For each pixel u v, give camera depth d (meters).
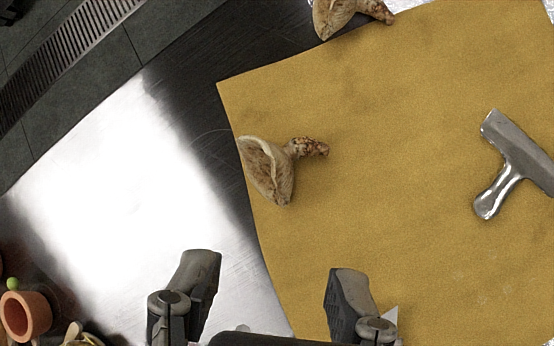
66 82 1.555
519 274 0.315
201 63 0.406
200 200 0.402
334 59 0.366
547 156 0.306
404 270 0.345
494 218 0.324
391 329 0.124
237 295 0.389
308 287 0.368
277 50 0.383
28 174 0.473
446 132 0.337
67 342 0.408
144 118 0.423
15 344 0.467
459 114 0.334
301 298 0.370
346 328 0.130
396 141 0.350
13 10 1.603
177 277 0.140
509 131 0.316
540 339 0.306
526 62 0.316
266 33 0.387
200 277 0.141
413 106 0.346
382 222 0.352
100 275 0.436
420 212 0.342
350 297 0.141
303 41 0.376
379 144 0.354
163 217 0.414
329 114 0.367
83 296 0.444
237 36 0.395
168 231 0.412
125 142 0.429
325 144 0.356
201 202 0.402
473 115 0.331
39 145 1.591
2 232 0.488
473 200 0.330
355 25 0.362
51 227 0.459
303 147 0.355
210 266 0.151
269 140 0.382
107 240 0.434
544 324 0.305
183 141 0.409
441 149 0.338
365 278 0.157
